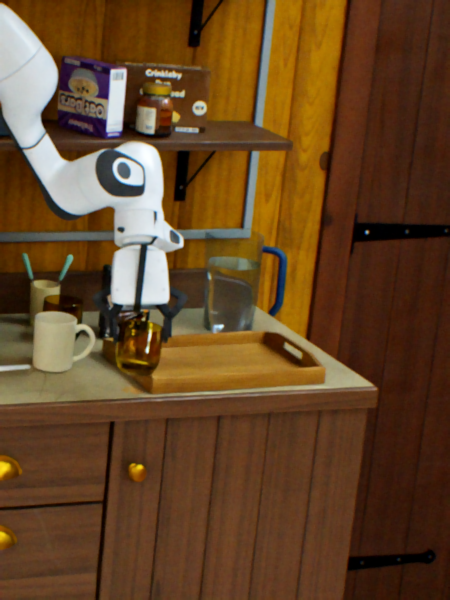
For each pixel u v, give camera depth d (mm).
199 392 3177
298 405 3225
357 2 3602
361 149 3715
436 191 3832
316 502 3334
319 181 3725
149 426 3161
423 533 4121
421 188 3817
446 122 3785
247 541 3311
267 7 3544
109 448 3164
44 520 3153
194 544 3274
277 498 3302
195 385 3172
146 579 3264
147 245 3052
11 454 3088
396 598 4157
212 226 3676
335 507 3352
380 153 3756
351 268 3824
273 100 3629
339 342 3875
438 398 4011
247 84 3598
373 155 3752
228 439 3225
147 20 3482
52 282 3505
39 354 3224
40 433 3093
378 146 3749
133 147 3086
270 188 3692
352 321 3869
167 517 3236
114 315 3049
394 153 3767
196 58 3543
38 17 3407
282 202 3713
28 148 3051
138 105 3363
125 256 3058
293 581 3376
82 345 3399
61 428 3104
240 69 3582
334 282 3798
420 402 3998
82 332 3481
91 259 3614
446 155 3811
